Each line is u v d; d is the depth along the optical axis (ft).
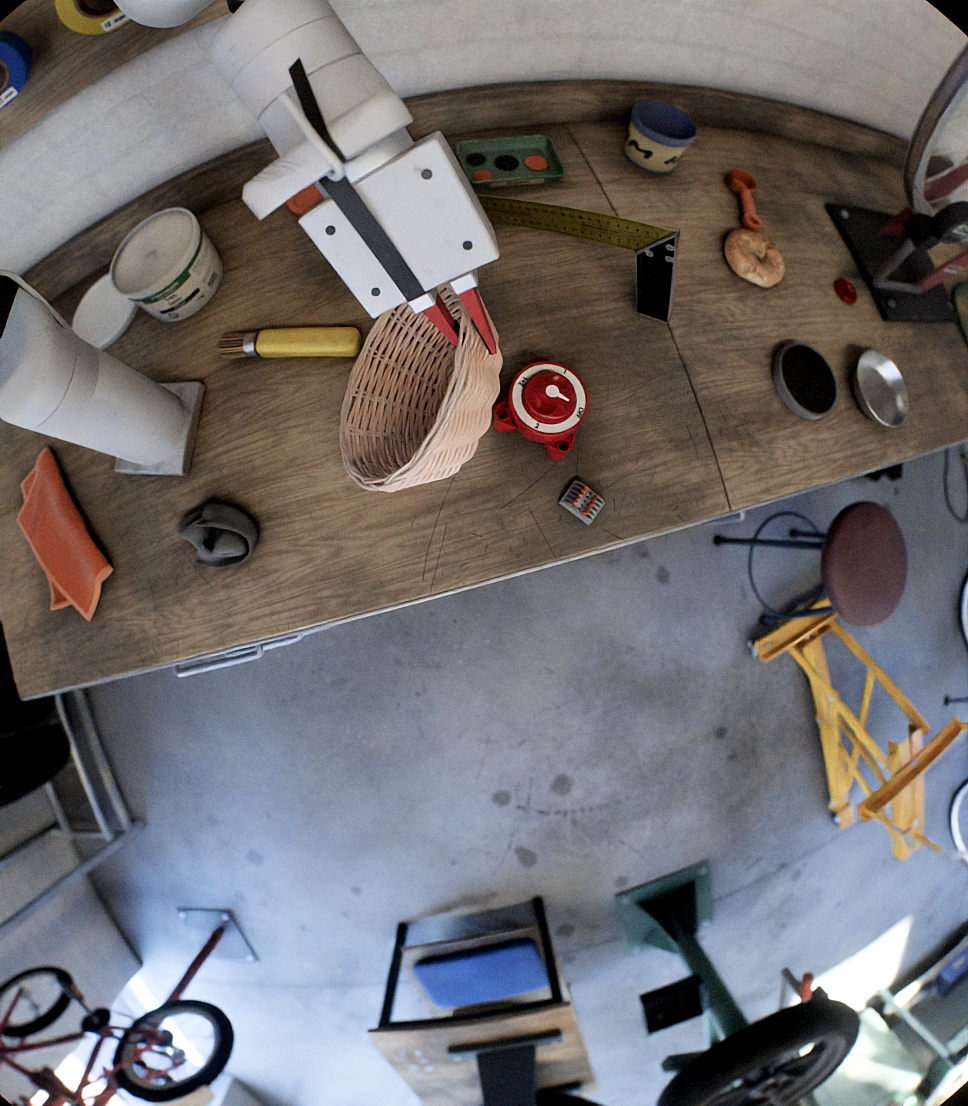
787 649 4.202
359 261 0.767
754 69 1.131
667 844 4.389
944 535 4.488
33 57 0.401
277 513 1.468
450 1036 2.647
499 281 1.488
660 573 4.438
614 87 1.291
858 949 4.369
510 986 3.763
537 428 1.317
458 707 4.399
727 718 4.419
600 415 1.483
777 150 1.521
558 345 1.486
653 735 4.410
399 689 4.397
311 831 4.359
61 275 1.372
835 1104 2.581
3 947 2.318
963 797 4.428
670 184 1.505
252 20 0.332
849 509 2.783
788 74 1.112
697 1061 1.846
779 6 0.726
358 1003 4.311
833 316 1.503
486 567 1.471
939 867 4.404
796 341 1.497
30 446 1.462
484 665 4.408
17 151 0.704
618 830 4.389
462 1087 2.630
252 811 4.356
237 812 4.353
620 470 1.480
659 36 1.025
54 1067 1.740
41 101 0.571
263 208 0.537
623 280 1.493
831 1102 2.698
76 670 1.449
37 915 3.084
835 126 1.349
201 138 1.142
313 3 0.350
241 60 0.388
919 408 1.501
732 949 4.365
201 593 1.461
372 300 0.845
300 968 4.315
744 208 1.460
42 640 1.449
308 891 4.343
